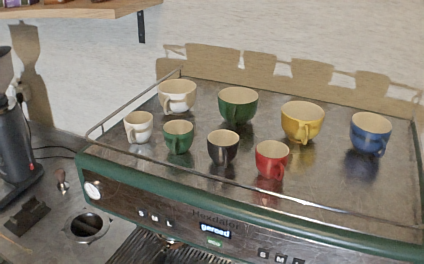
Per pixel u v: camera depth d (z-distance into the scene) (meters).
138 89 1.233
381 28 0.785
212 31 1.004
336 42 0.860
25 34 1.375
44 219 1.166
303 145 0.709
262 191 0.536
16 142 1.234
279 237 0.542
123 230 1.139
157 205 0.637
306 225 0.520
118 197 0.681
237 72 1.033
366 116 0.701
